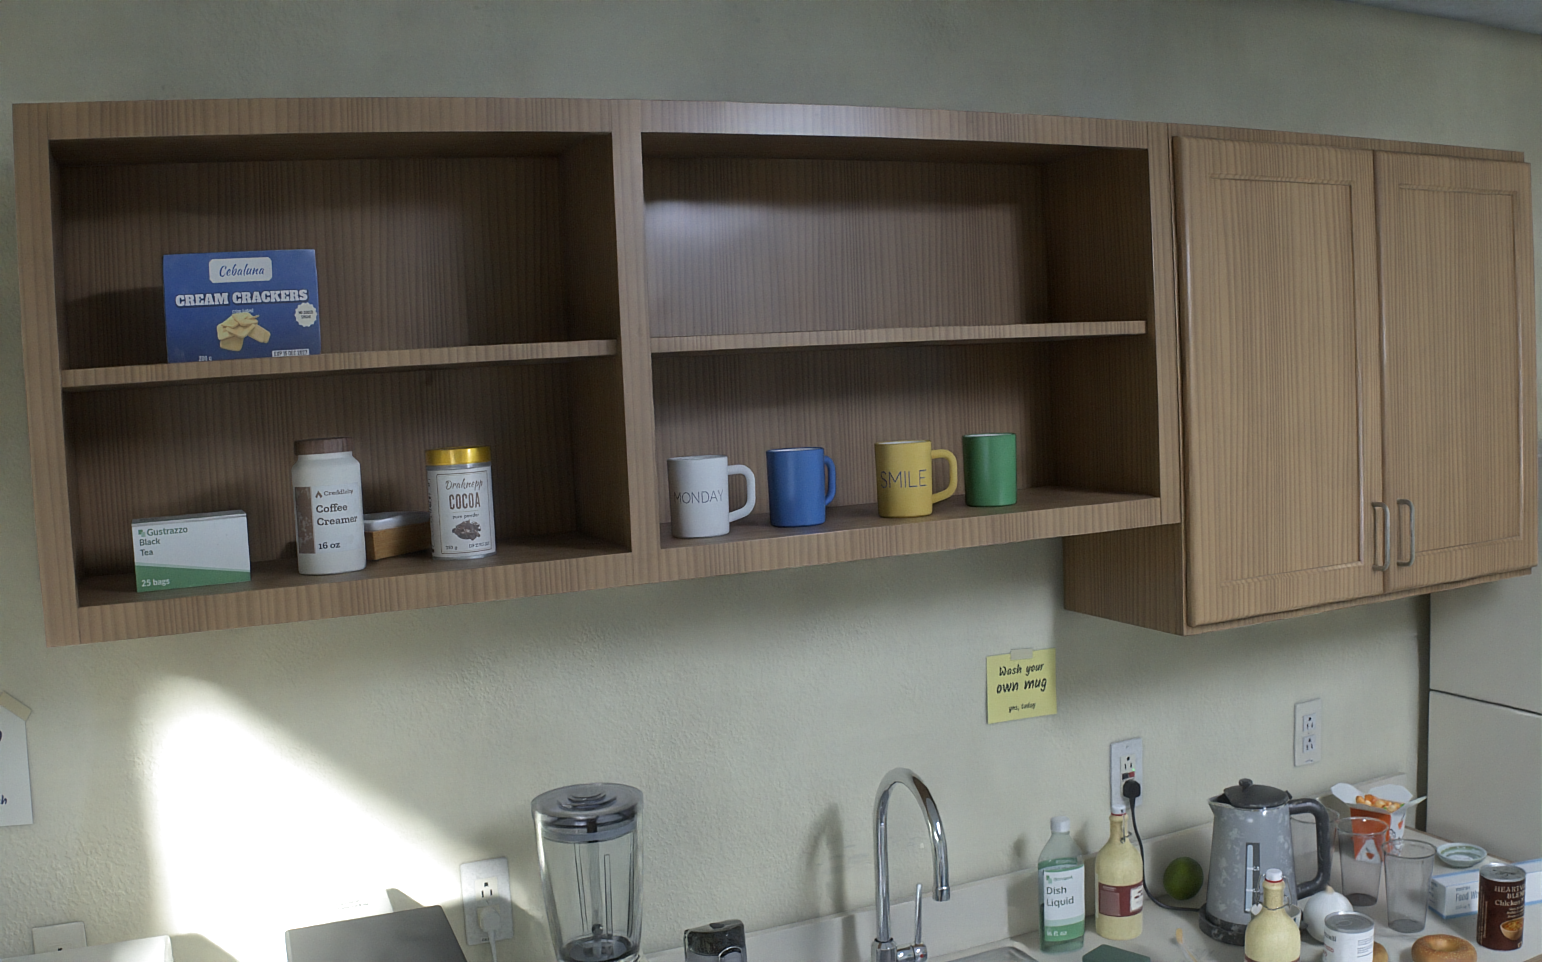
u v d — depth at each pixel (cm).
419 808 189.7
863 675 216.6
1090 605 223.8
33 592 167.9
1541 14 258.2
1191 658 243.1
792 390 208.3
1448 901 217.9
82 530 169.4
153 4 169.6
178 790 176.4
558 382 193.9
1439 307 219.1
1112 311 209.5
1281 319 204.7
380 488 184.7
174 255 156.3
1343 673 259.0
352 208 181.1
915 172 214.8
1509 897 202.5
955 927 223.8
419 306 185.5
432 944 150.7
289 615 151.2
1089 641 233.7
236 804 179.6
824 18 207.9
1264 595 205.1
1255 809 216.6
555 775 197.4
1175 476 199.5
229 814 179.3
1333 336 209.3
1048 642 230.3
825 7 207.9
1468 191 220.4
